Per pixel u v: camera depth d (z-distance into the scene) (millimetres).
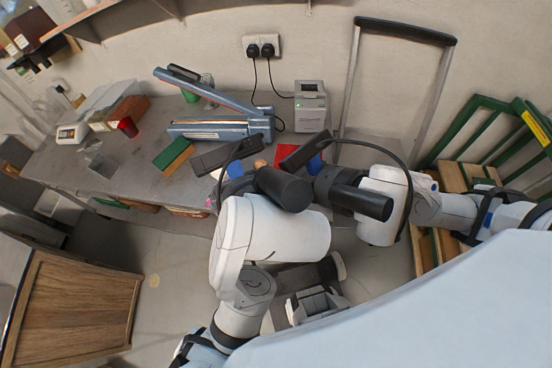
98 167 677
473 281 60
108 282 920
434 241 907
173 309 1142
